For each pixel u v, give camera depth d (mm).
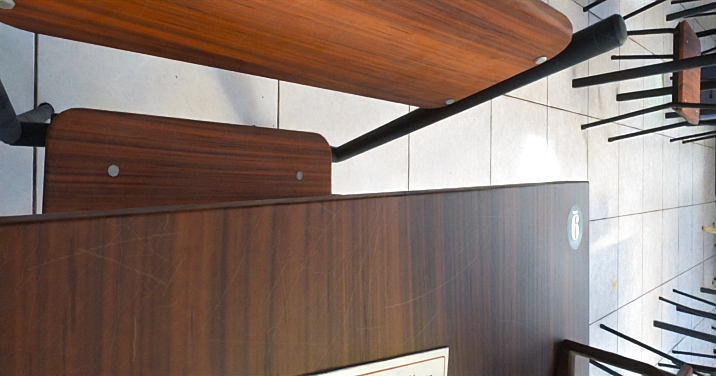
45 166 382
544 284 410
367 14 235
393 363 271
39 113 554
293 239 224
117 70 800
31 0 193
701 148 4019
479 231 337
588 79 2052
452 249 314
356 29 251
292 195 551
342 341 246
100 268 166
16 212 703
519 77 362
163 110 854
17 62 703
